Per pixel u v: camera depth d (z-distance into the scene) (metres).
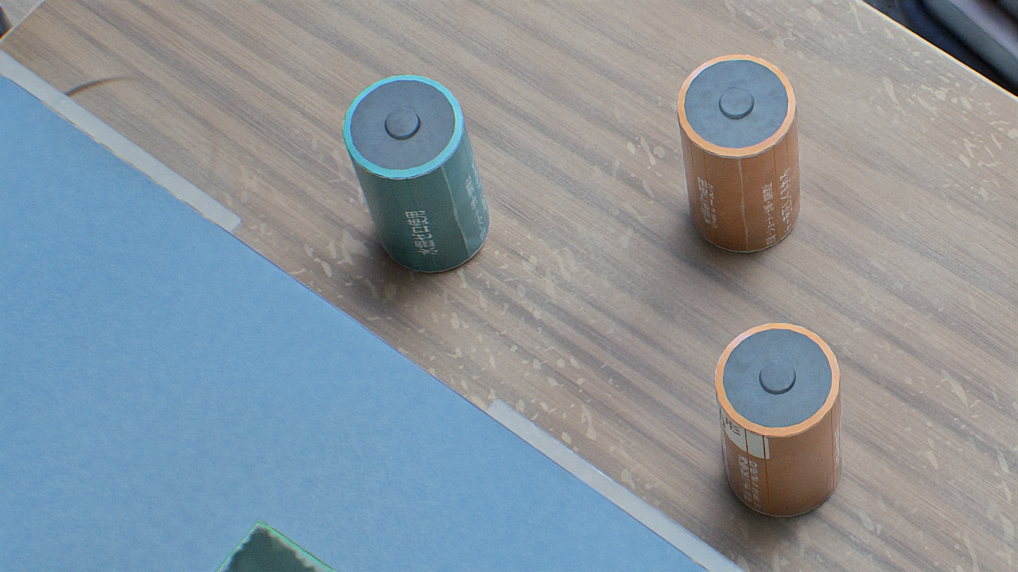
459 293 0.769
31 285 0.435
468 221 0.757
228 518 0.417
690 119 0.726
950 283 0.770
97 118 0.796
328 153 0.790
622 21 0.810
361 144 0.723
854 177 0.785
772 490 0.719
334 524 0.416
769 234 0.767
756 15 0.811
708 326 0.764
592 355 0.760
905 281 0.770
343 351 0.430
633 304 0.767
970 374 0.757
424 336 0.763
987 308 0.766
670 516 0.738
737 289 0.769
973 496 0.740
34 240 0.439
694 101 0.728
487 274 0.772
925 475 0.743
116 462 0.421
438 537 0.415
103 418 0.425
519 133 0.793
